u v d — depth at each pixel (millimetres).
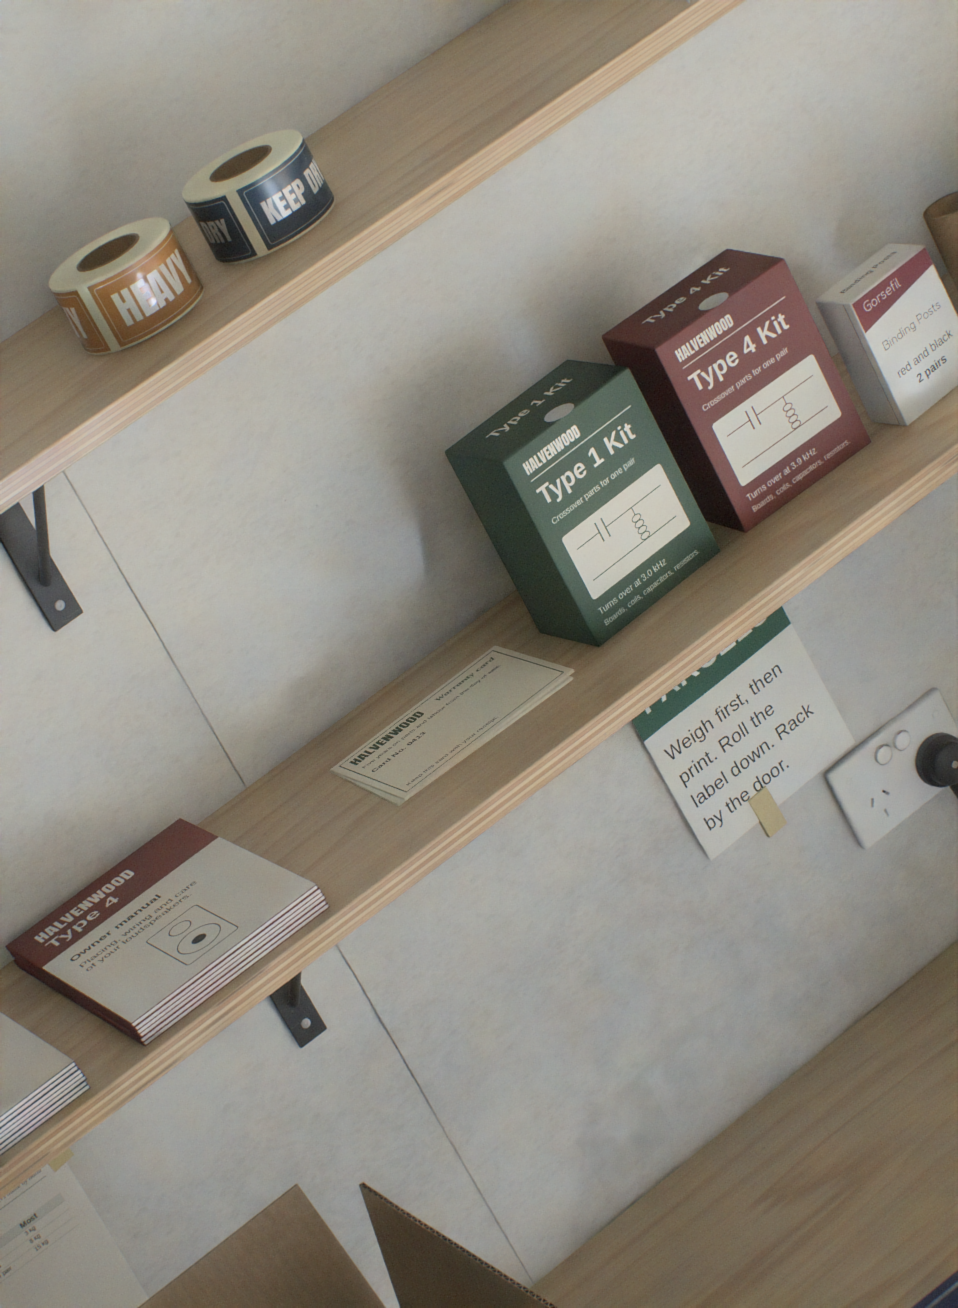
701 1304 2667
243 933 2377
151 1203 2629
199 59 2510
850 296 2585
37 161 2467
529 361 2665
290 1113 2671
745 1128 2832
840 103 2754
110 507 2531
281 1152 2672
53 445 2243
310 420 2591
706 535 2572
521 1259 2783
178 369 2273
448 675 2613
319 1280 2385
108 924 2479
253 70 2529
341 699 2637
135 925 2459
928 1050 2808
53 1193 2587
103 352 2340
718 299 2549
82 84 2473
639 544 2544
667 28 2396
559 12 2526
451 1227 2749
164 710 2574
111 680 2551
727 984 2831
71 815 2553
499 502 2522
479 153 2346
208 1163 2646
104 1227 2609
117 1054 2357
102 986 2405
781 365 2574
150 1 2487
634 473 2535
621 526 2535
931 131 2796
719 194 2717
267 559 2592
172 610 2565
